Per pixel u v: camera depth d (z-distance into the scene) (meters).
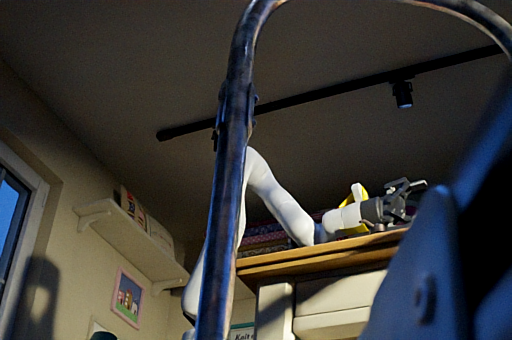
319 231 1.798
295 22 3.002
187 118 3.545
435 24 2.949
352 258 1.102
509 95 0.116
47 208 3.472
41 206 3.427
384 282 0.177
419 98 3.315
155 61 3.242
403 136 3.541
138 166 3.889
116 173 3.955
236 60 0.833
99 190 3.807
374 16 2.943
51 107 3.542
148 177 3.964
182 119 3.553
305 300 1.118
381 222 1.683
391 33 3.010
